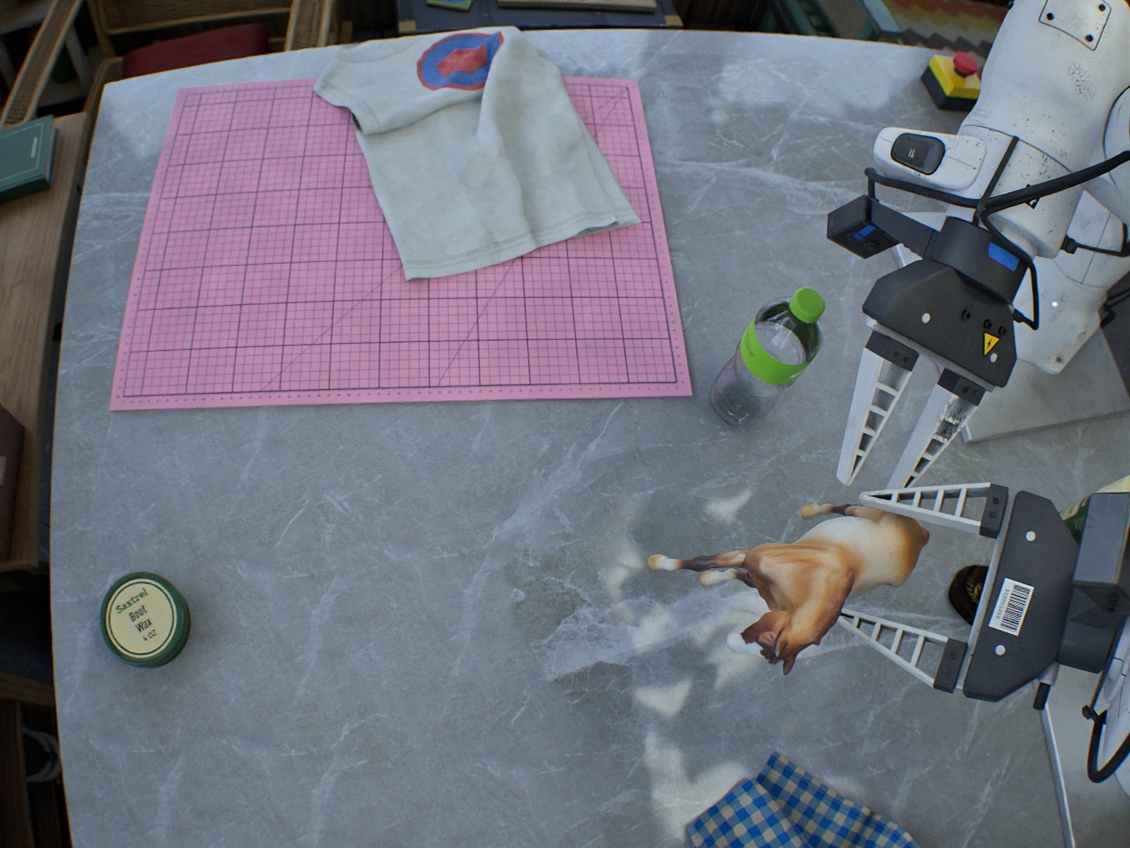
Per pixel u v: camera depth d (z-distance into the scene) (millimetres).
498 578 738
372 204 875
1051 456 875
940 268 437
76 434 729
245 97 917
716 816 674
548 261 874
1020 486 852
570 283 867
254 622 690
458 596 726
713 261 908
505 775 670
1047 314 840
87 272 800
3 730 910
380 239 858
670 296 877
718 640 741
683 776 688
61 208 973
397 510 749
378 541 736
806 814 684
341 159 895
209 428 753
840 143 1019
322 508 740
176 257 818
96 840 586
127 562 691
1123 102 368
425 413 790
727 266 908
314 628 696
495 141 888
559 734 690
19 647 1397
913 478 499
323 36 1287
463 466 775
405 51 977
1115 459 890
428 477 766
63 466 715
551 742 686
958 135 441
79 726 624
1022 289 850
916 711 736
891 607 776
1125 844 681
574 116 945
